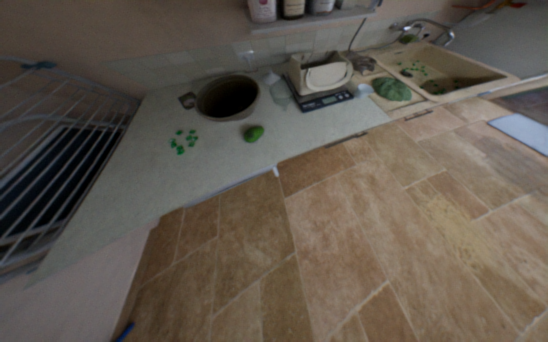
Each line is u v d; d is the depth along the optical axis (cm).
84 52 58.3
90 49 58.0
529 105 171.1
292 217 102.2
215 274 90.5
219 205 106.4
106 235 46.9
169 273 91.6
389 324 84.1
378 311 85.5
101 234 47.1
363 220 102.2
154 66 71.7
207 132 65.3
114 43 58.4
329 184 113.4
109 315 80.1
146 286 90.1
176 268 92.3
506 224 106.7
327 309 85.0
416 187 114.6
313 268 91.0
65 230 48.3
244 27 69.5
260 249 94.6
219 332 82.6
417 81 112.1
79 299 71.5
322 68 63.5
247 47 80.1
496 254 98.8
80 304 71.8
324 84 71.7
